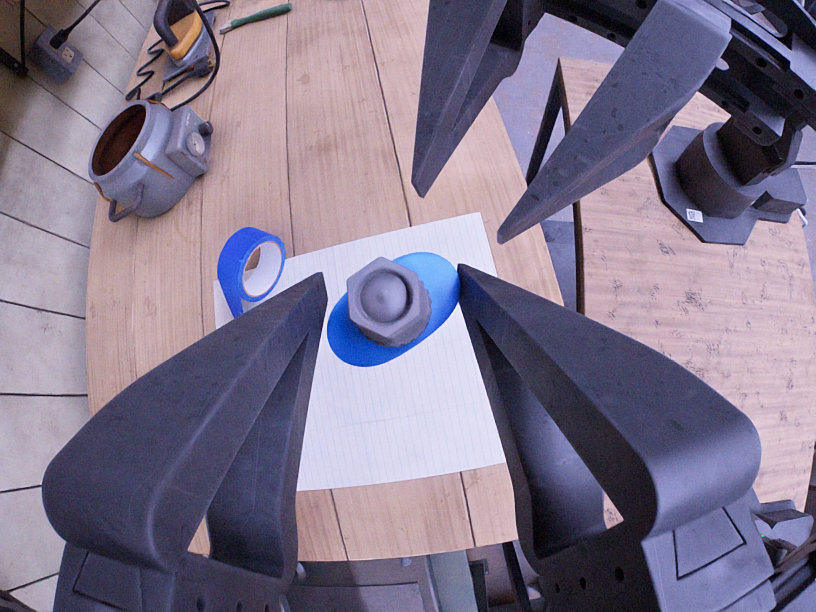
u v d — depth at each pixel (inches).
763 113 2.77
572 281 38.66
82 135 17.83
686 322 15.46
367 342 3.50
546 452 2.61
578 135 2.64
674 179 16.44
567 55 55.49
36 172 13.95
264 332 2.38
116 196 14.08
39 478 11.54
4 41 8.66
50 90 13.97
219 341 2.24
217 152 17.40
